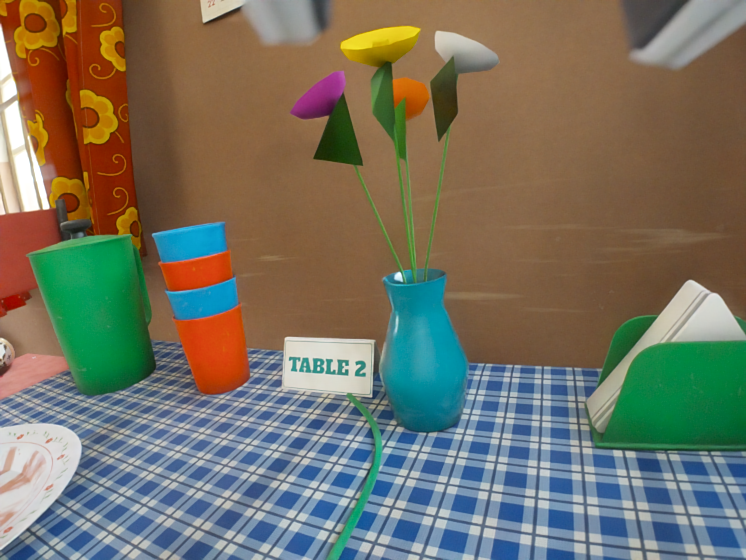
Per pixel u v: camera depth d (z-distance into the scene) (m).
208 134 0.907
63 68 0.821
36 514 0.237
